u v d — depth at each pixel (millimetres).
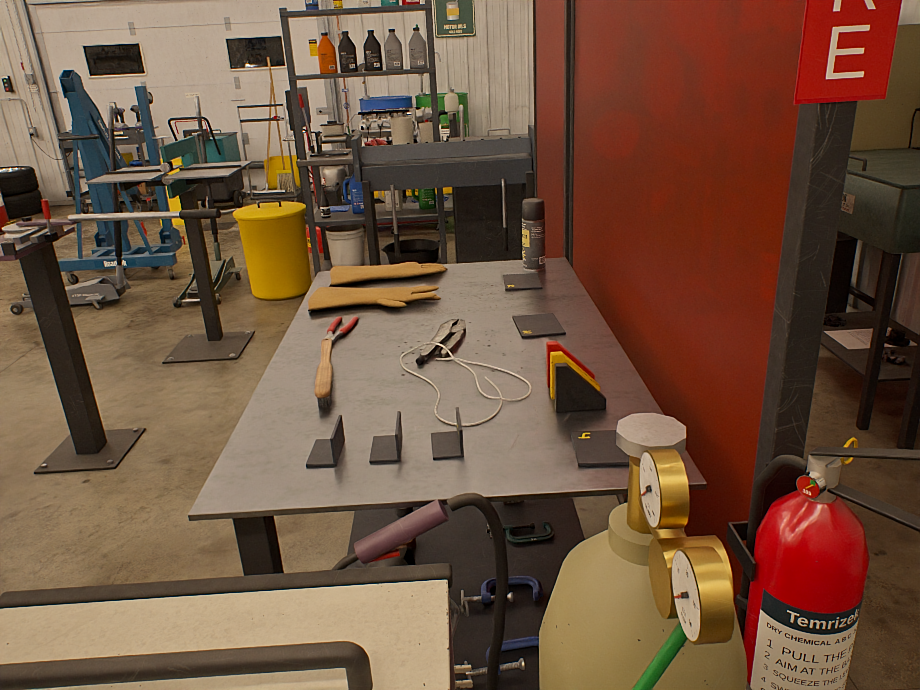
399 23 7893
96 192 5499
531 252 2052
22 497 2698
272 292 4700
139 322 4472
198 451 2948
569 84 2347
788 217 874
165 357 3914
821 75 778
